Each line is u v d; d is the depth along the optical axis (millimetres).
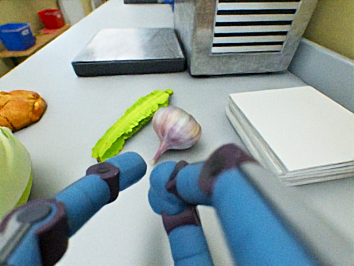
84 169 189
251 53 315
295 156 155
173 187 75
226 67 332
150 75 358
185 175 68
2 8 1838
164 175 84
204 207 159
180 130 174
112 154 200
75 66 335
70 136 227
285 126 185
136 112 237
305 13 283
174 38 444
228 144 53
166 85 328
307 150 160
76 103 283
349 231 145
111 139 202
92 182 78
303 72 337
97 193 76
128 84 330
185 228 80
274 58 330
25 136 226
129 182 97
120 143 213
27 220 54
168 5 1071
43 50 468
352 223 149
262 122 189
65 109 270
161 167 87
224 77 353
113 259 130
